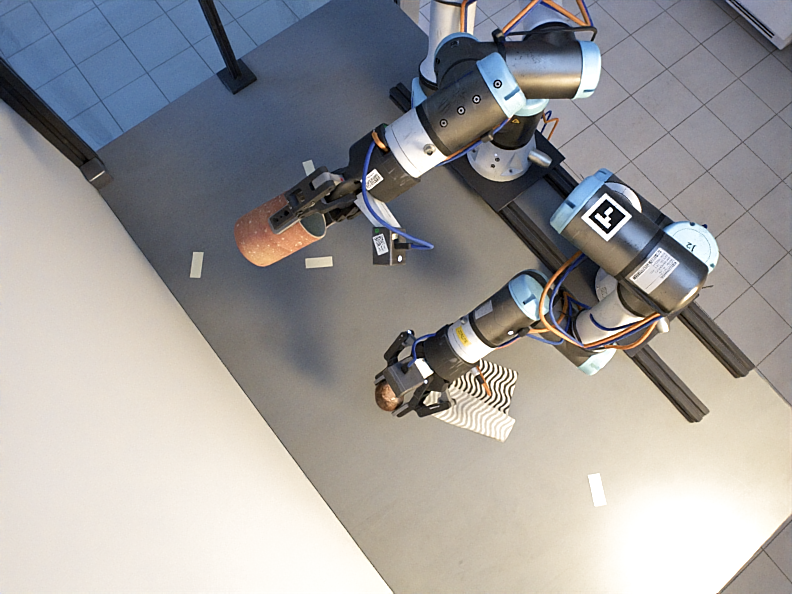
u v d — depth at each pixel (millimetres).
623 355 978
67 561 237
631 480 920
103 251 730
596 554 888
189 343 821
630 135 2002
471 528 897
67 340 410
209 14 937
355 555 814
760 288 1850
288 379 958
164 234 1027
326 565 625
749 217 1921
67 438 310
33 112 879
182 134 1084
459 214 1046
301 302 995
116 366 467
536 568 882
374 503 905
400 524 897
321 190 559
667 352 980
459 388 956
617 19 2143
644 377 968
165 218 1036
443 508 904
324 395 951
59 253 545
